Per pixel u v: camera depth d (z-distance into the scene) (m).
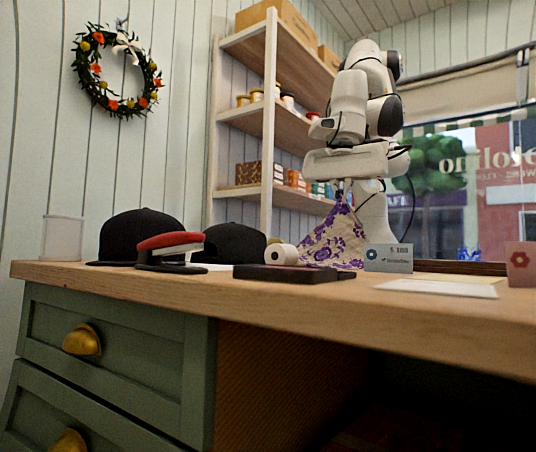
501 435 0.662
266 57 1.317
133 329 0.489
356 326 0.266
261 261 0.783
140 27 1.228
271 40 1.311
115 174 1.134
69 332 0.601
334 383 0.649
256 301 0.326
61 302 0.614
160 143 1.282
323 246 0.745
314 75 1.768
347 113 0.769
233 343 0.423
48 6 0.993
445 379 0.721
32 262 0.657
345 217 0.749
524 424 0.648
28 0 0.959
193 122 1.421
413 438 0.585
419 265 0.697
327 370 0.627
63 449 0.516
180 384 0.420
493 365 0.213
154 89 1.197
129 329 0.495
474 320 0.220
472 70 2.273
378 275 0.544
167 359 0.439
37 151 0.946
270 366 0.484
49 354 0.621
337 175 0.774
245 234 0.770
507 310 0.227
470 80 2.309
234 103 1.617
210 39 1.522
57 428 0.586
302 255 0.748
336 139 0.789
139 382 0.469
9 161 0.895
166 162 1.303
